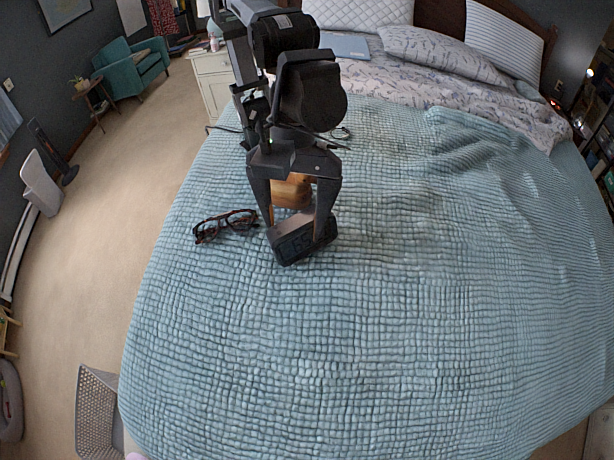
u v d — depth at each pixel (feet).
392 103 2.477
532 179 1.931
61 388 2.349
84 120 5.829
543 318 1.276
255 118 1.696
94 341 3.036
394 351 1.292
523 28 2.411
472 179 1.882
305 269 1.552
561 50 2.380
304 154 1.087
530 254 1.564
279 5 3.637
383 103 2.452
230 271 1.551
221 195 1.853
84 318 3.221
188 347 1.299
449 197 1.825
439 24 3.449
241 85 1.528
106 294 3.502
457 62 2.632
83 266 3.751
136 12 5.746
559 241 1.607
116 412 2.437
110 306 3.398
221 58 3.938
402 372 1.224
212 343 1.316
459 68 2.699
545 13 1.835
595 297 1.255
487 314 1.358
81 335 3.045
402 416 1.096
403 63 2.941
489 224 1.660
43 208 4.014
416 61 2.837
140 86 6.140
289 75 0.717
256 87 1.626
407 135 2.206
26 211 3.798
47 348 2.711
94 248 3.964
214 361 1.266
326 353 1.303
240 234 1.672
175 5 6.579
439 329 1.334
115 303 3.434
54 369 2.519
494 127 2.205
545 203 1.815
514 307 1.361
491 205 1.798
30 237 4.094
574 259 1.501
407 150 2.096
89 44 4.386
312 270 1.549
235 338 1.337
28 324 2.845
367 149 2.080
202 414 1.093
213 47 3.674
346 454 0.992
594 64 3.051
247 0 0.791
